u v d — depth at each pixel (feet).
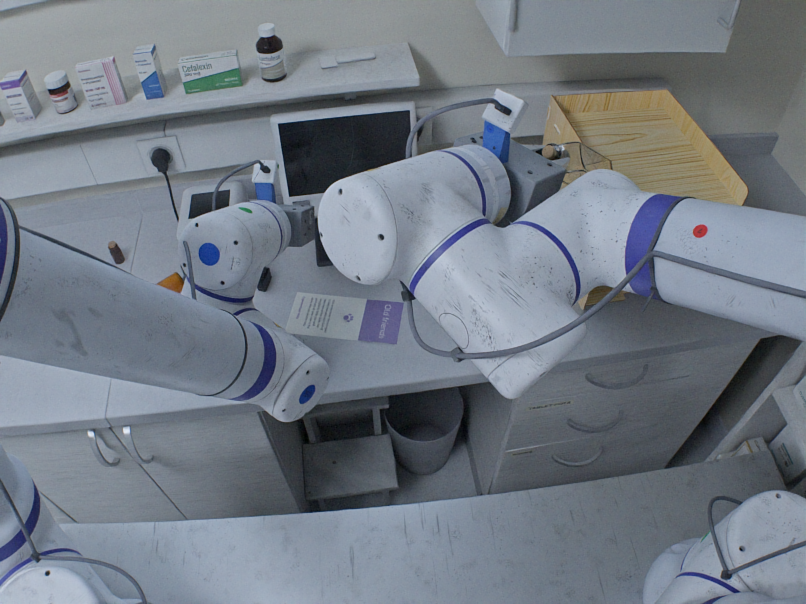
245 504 4.645
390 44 3.720
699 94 4.334
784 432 4.422
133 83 3.512
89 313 1.478
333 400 3.438
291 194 3.814
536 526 3.125
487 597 2.888
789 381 3.841
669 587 2.270
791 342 4.860
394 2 3.524
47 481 3.977
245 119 3.830
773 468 3.271
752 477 3.244
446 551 3.050
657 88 4.071
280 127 3.550
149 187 4.280
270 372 2.307
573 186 1.974
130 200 4.271
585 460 4.962
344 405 5.179
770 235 1.409
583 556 3.007
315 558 3.030
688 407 4.560
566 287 1.773
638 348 3.534
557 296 1.723
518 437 4.392
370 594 2.908
